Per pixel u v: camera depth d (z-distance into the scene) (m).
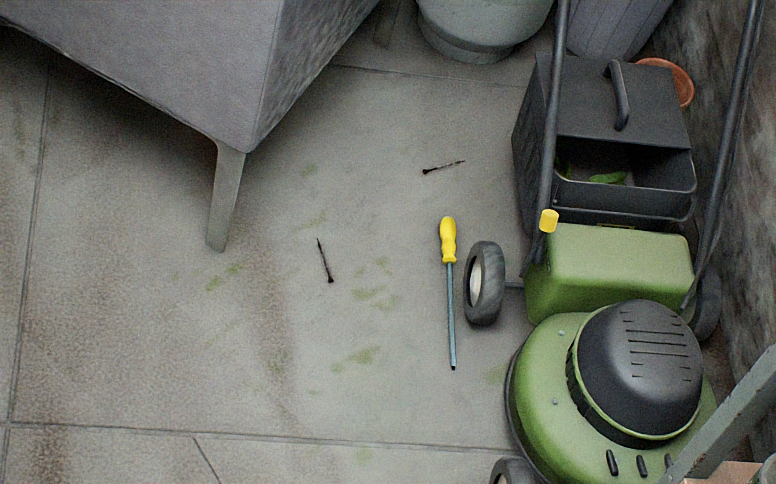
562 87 2.486
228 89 2.133
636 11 2.845
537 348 2.341
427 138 2.752
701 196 2.771
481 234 2.636
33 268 2.363
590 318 2.314
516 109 2.858
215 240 2.451
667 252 2.406
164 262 2.431
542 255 2.353
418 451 2.323
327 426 2.311
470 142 2.773
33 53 2.647
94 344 2.302
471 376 2.437
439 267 2.566
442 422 2.368
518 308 2.551
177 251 2.451
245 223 2.523
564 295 2.358
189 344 2.344
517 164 2.604
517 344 2.502
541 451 2.264
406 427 2.345
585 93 2.490
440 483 2.297
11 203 2.432
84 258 2.398
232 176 2.304
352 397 2.356
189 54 2.119
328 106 2.742
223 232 2.423
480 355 2.469
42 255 2.382
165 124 2.618
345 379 2.374
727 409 1.708
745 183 2.593
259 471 2.234
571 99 2.472
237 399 2.302
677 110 2.518
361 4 2.370
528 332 2.524
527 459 2.300
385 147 2.712
